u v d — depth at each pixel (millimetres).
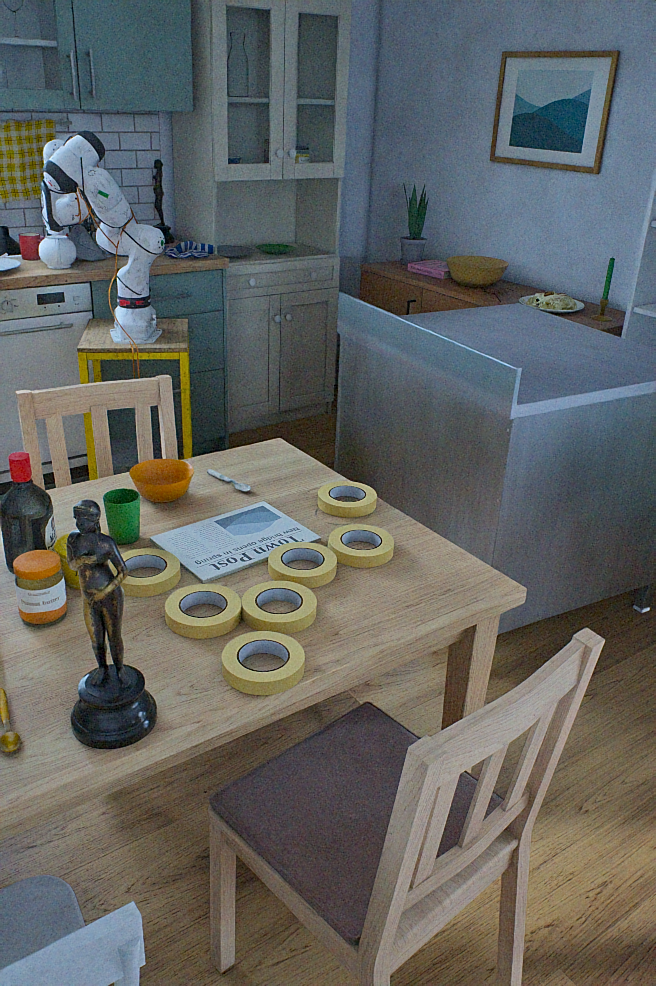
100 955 786
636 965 1695
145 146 3746
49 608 1380
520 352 2585
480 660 1614
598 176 3381
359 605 1488
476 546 2403
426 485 2570
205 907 1777
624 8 3130
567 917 1788
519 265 3817
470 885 1361
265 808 1444
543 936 1746
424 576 1585
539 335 2776
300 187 4209
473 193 3944
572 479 2375
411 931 1274
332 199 4019
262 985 1628
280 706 1279
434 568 1613
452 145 3983
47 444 3379
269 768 1532
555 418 2237
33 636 1370
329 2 3563
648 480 2552
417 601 1507
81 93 3193
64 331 3242
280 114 3628
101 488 1871
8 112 3377
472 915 1784
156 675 1293
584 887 1858
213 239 3694
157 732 1180
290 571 1534
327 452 4006
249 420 4207
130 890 1808
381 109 4324
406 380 2560
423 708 2375
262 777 1510
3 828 1125
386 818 1432
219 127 3491
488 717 1069
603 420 2337
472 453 2339
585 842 1970
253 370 4067
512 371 2111
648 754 2242
